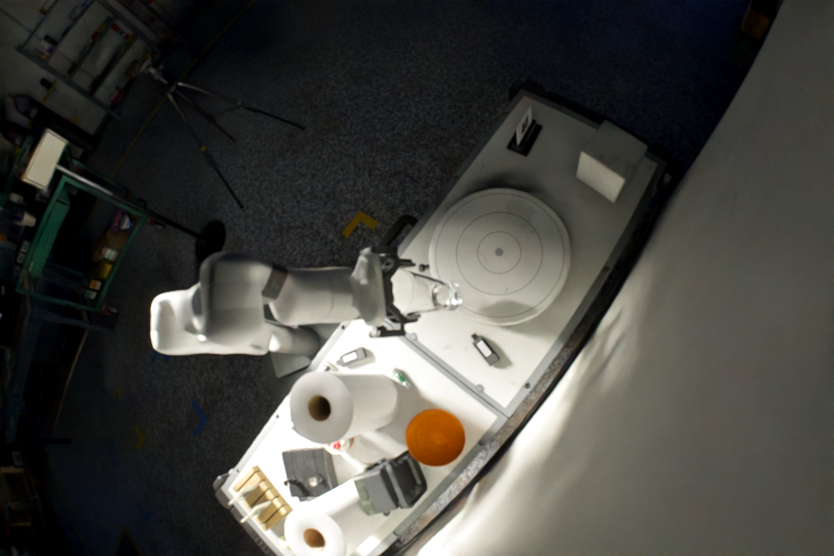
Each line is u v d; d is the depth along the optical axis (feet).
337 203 5.744
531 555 0.559
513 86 2.839
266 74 7.547
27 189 9.330
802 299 0.265
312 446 2.559
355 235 5.476
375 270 1.468
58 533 6.630
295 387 1.897
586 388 1.324
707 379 0.432
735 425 0.289
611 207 2.331
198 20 10.793
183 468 5.429
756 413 0.260
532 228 2.372
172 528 5.182
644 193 2.268
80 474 6.585
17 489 6.478
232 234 6.359
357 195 5.662
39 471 7.656
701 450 0.328
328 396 1.824
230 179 6.818
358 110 6.184
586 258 2.308
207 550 4.832
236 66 8.211
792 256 0.326
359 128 6.047
